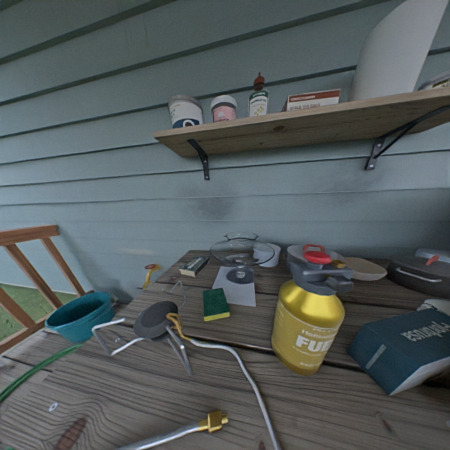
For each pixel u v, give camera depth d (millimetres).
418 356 140
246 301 318
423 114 290
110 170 611
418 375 145
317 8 326
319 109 274
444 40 312
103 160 604
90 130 561
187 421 147
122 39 423
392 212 472
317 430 139
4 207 873
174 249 736
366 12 323
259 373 186
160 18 391
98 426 146
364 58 283
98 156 604
